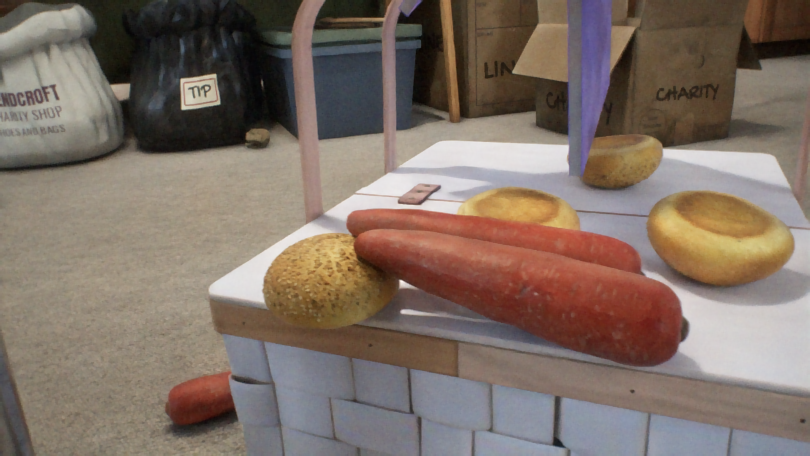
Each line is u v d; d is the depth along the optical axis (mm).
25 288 898
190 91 1642
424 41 2182
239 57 1699
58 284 906
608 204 489
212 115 1679
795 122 1711
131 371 678
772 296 334
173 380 658
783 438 269
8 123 1537
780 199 482
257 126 1813
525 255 289
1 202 1324
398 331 327
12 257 1017
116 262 976
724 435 282
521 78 2004
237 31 1692
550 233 318
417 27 1747
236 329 369
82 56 1613
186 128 1665
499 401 323
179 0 1567
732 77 1520
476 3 1877
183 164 1574
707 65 1481
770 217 349
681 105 1488
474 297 291
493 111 2004
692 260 335
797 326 304
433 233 311
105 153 1689
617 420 298
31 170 1588
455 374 321
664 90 1458
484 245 298
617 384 288
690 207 362
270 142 1779
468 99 1962
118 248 1034
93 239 1081
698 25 1438
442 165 626
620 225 445
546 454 322
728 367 274
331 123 1771
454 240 303
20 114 1530
